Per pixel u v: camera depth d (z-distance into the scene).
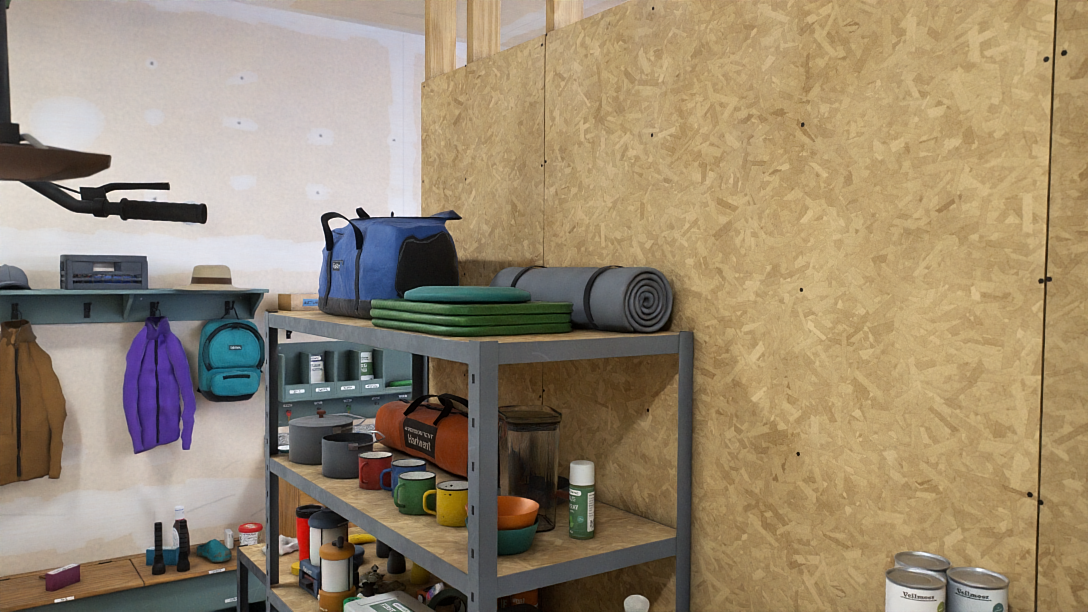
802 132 1.522
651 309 1.749
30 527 3.933
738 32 1.640
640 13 1.870
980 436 1.270
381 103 4.798
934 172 1.321
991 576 1.197
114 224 4.072
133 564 4.044
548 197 2.170
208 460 4.356
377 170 4.801
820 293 1.497
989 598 1.150
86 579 3.841
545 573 1.568
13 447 3.786
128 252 4.111
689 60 1.750
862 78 1.421
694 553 1.766
